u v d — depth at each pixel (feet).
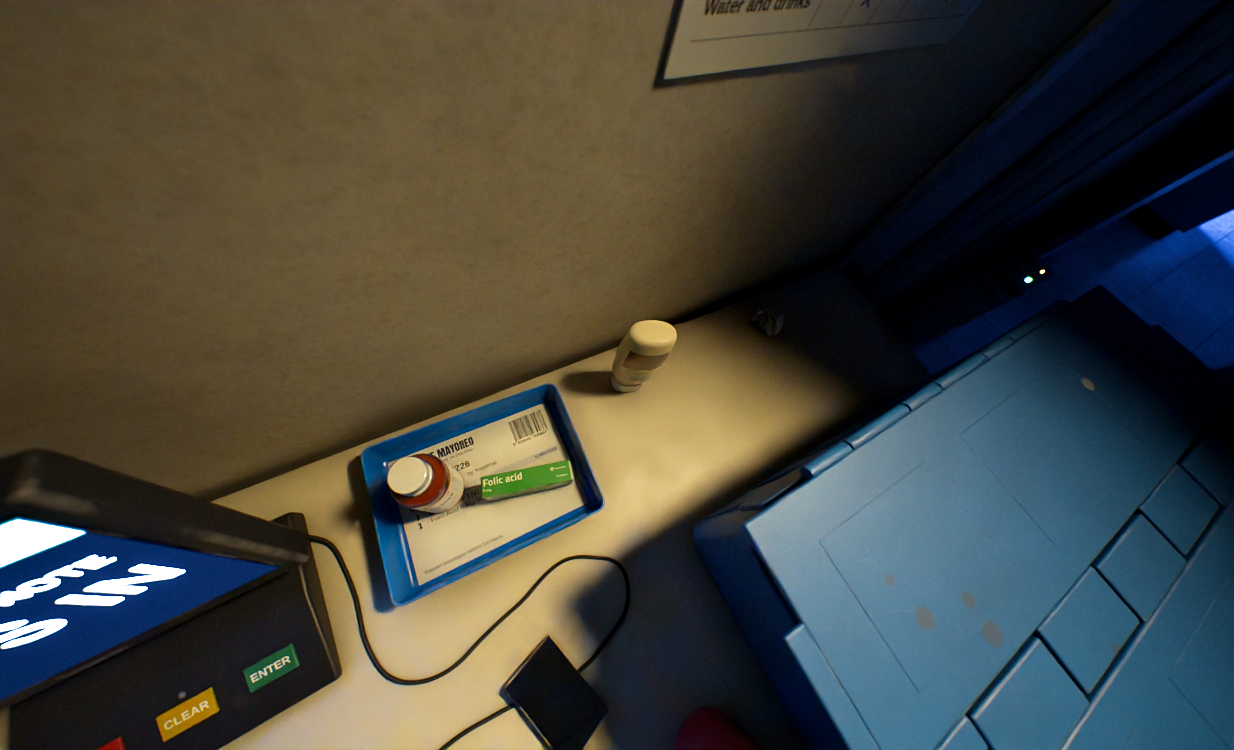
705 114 0.887
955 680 0.748
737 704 1.354
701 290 1.856
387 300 0.944
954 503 0.910
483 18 0.542
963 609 0.807
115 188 0.521
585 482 1.584
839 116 1.131
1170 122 3.576
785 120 1.035
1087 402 1.117
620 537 1.529
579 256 1.150
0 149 0.444
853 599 0.783
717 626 1.448
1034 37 1.238
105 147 0.482
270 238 0.678
